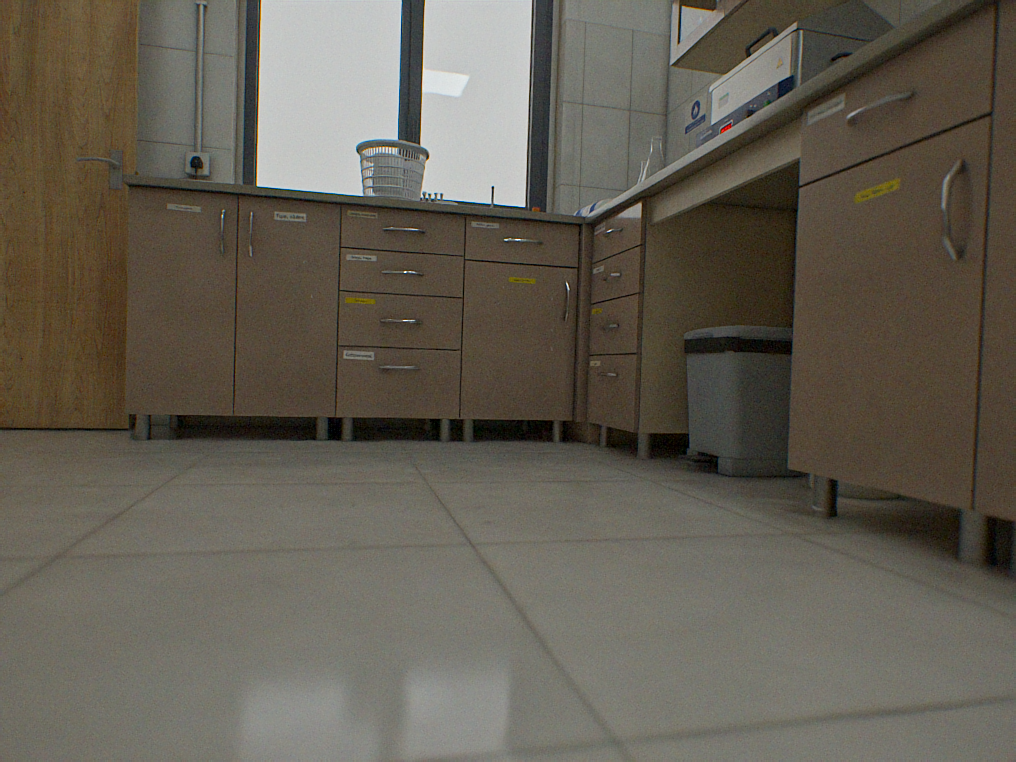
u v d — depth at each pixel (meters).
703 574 0.982
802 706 0.596
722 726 0.557
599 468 2.035
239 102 3.070
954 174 1.067
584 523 1.288
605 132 3.371
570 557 1.049
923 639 0.761
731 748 0.525
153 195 2.324
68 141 2.571
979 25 1.054
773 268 2.366
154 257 2.331
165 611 0.770
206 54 2.917
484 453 2.305
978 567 1.069
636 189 2.210
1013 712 0.597
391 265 2.527
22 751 0.490
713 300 2.313
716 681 0.639
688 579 0.956
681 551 1.107
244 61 3.070
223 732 0.524
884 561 1.086
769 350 1.937
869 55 1.235
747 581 0.956
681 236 2.277
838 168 1.348
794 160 1.537
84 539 1.061
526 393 2.670
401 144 2.683
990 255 1.026
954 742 0.544
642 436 2.297
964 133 1.075
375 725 0.541
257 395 2.426
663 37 3.431
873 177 1.258
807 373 1.422
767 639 0.746
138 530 1.127
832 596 0.902
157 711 0.552
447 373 2.591
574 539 1.163
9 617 0.738
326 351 2.480
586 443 2.738
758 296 2.355
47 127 2.551
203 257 2.369
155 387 2.344
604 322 2.531
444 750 0.509
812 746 0.531
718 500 1.573
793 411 1.463
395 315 2.537
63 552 0.987
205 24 2.913
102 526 1.146
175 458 1.955
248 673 0.624
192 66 2.905
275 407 2.443
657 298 2.262
